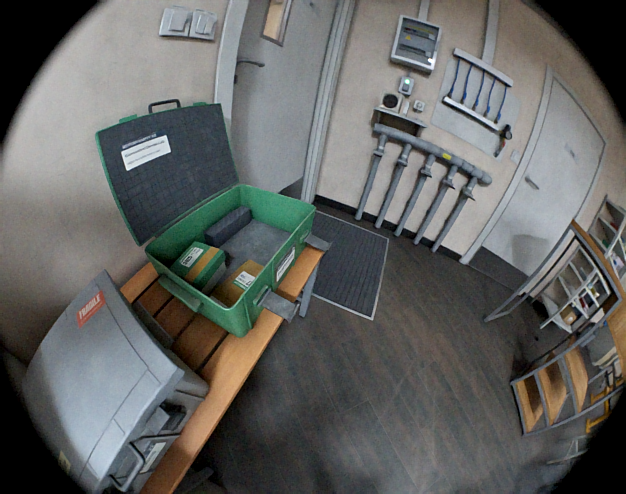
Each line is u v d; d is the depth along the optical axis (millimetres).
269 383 636
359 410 597
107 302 168
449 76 698
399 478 345
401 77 860
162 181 317
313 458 428
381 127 1094
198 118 352
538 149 612
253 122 710
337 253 1274
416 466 380
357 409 600
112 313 162
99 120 138
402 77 829
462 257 1476
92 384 79
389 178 1383
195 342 315
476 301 1157
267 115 765
